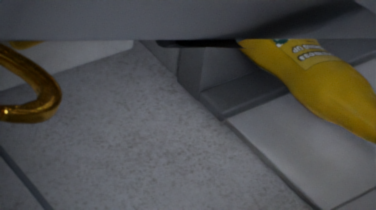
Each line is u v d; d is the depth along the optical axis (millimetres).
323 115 822
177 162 855
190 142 879
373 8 68
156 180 833
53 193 801
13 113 498
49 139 853
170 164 852
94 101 905
